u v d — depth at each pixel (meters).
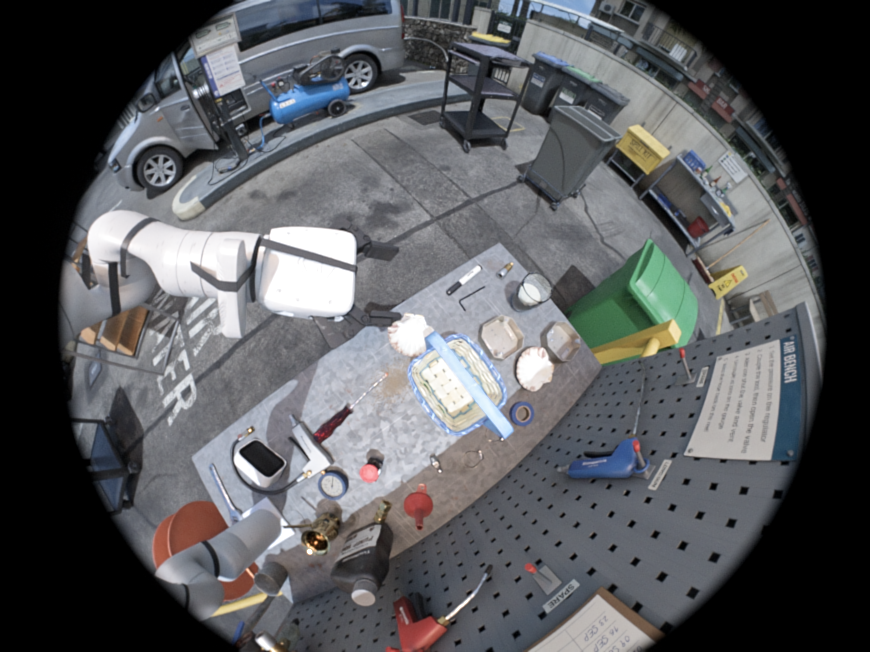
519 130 2.536
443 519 0.449
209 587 0.114
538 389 0.577
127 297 0.109
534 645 0.091
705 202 1.657
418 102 2.328
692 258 2.314
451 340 0.471
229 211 1.618
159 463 0.868
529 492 0.379
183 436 1.001
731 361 0.206
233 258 0.132
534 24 1.848
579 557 0.178
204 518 0.359
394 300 1.524
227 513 0.360
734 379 0.183
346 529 0.412
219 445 0.420
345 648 0.148
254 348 1.300
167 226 0.129
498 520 0.353
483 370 0.492
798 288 1.002
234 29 0.533
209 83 0.791
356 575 0.243
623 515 0.189
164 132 1.083
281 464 0.426
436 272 1.626
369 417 0.510
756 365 0.155
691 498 0.132
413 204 1.810
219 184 1.546
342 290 0.228
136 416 0.918
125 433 0.830
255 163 1.685
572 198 2.143
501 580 0.211
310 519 0.406
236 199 1.670
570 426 0.490
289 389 0.502
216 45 0.551
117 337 0.858
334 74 1.575
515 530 0.300
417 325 0.584
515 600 0.166
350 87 2.373
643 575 0.102
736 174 1.280
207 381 1.168
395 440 0.500
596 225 2.059
